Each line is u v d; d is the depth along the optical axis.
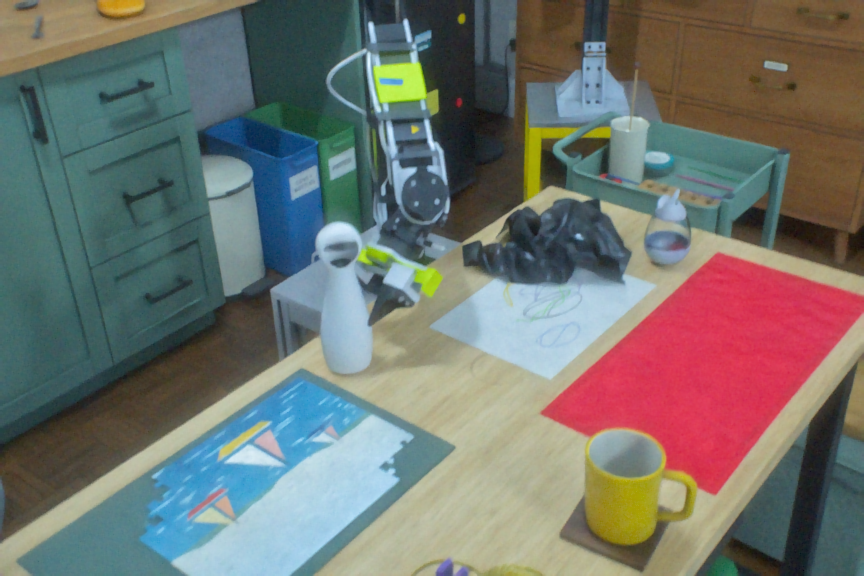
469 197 3.424
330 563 1.057
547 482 1.151
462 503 1.126
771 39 2.774
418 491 1.144
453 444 1.211
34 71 2.077
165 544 1.080
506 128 3.936
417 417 1.257
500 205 3.365
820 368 1.326
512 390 1.299
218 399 2.496
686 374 1.319
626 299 1.479
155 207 2.432
